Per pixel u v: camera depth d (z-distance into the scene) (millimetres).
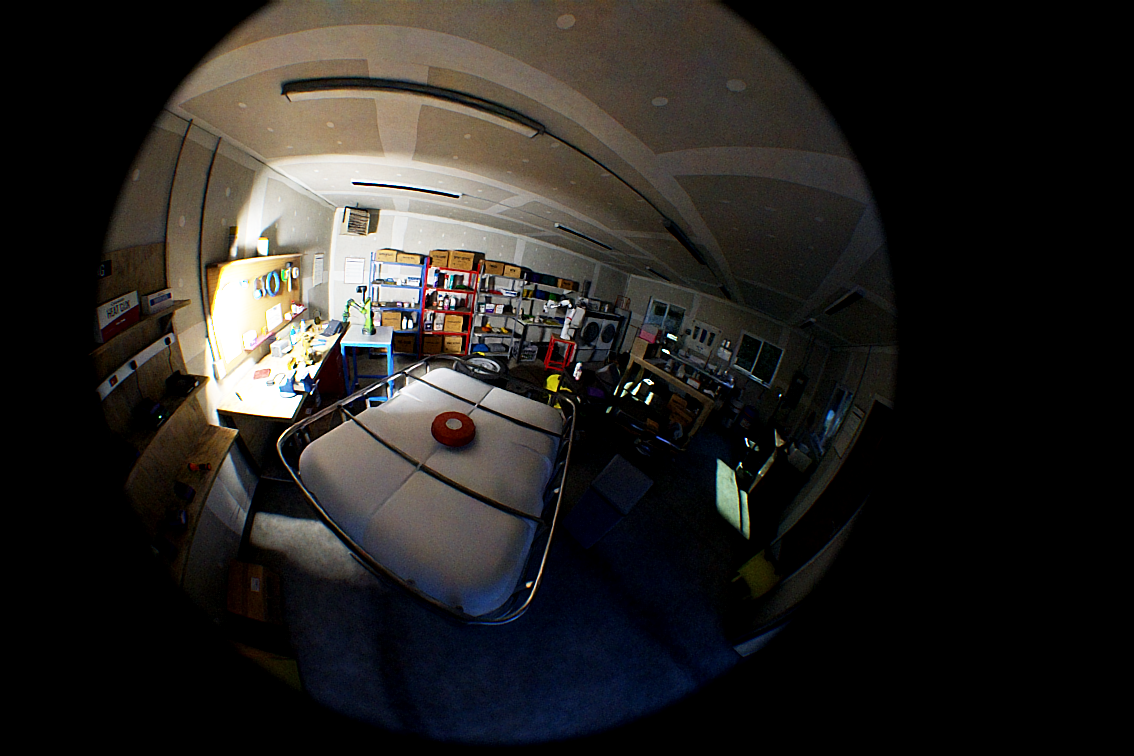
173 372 309
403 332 3657
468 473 729
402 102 581
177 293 334
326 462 584
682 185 770
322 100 419
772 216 458
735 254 1176
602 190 1275
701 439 2661
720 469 1928
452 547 450
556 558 1158
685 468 2064
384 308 3378
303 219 1793
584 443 2368
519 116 670
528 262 4586
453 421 931
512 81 457
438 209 2965
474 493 638
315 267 2454
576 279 5253
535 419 1117
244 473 782
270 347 1362
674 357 4207
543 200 1865
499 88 505
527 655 426
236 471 699
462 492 645
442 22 184
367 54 253
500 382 2541
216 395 675
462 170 1429
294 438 994
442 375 1372
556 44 251
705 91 184
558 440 1065
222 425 684
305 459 569
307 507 1045
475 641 516
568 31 191
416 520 506
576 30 180
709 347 3794
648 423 2364
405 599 710
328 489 509
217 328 706
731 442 2505
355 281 3381
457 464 759
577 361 5301
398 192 2123
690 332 4277
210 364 644
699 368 3667
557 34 211
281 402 1000
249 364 1112
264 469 995
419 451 776
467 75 437
